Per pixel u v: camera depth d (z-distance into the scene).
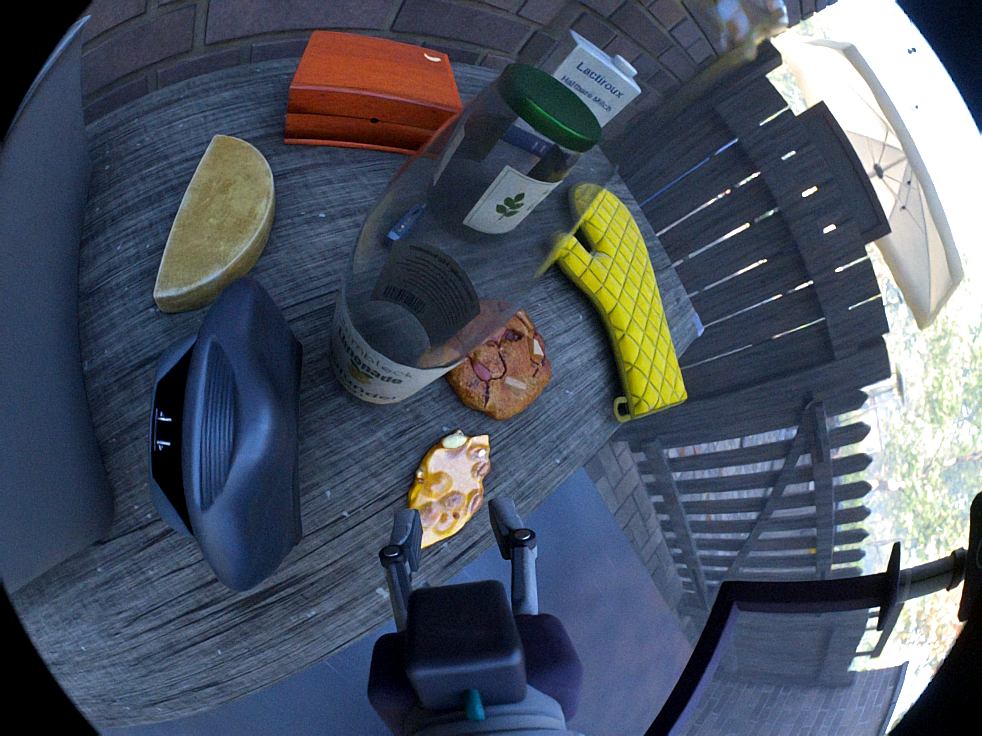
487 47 0.390
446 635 0.050
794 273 0.696
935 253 0.639
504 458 0.240
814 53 0.838
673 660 0.326
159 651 0.072
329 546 0.164
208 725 0.072
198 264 0.137
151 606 0.084
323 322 0.198
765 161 0.604
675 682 0.318
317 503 0.168
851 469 0.644
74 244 0.083
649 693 0.288
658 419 1.254
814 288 0.656
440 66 0.245
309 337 0.191
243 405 0.060
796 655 0.838
